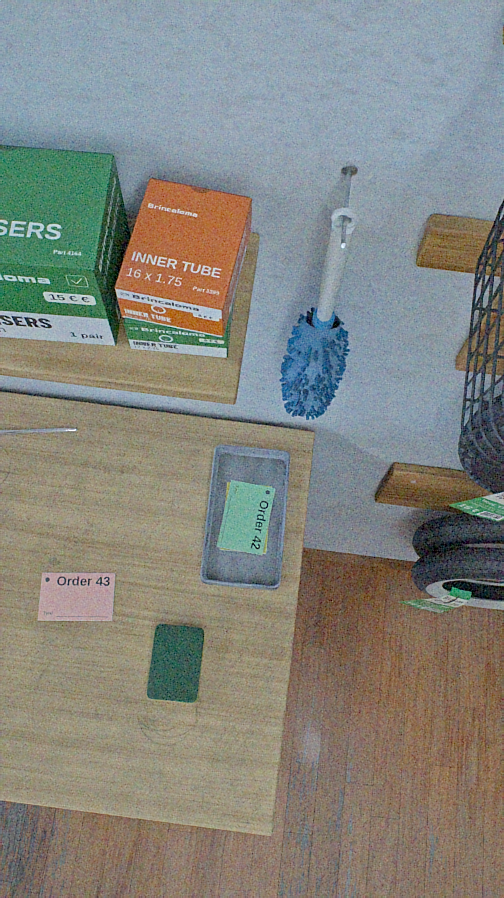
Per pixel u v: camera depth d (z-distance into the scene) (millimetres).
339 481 1401
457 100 568
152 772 989
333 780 1778
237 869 1709
